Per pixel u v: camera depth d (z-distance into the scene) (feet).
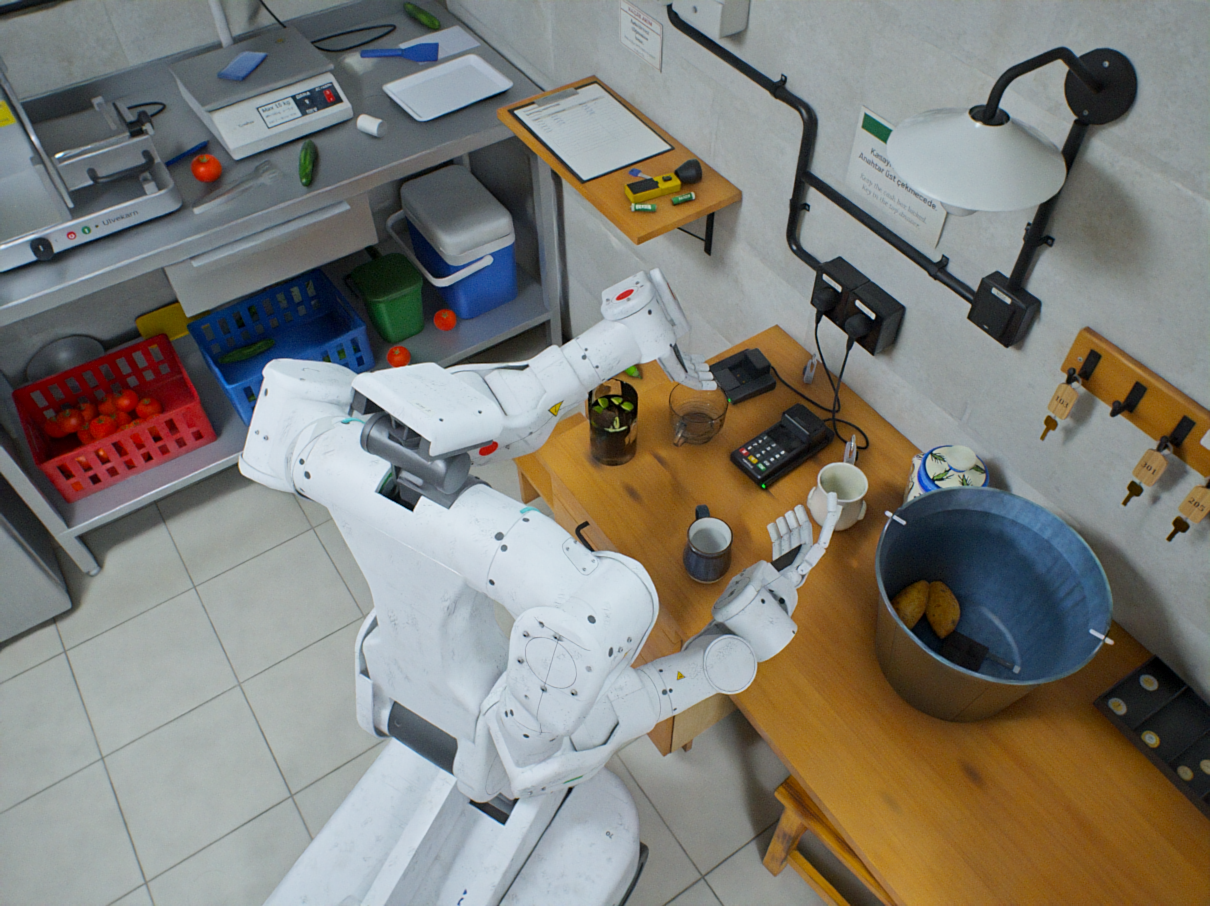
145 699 7.495
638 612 3.214
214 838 6.825
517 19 7.772
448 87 7.723
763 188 6.034
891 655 4.635
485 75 7.836
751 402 6.103
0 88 6.254
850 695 4.842
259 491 8.779
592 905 5.386
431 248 8.951
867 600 5.189
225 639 7.825
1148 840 4.387
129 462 8.015
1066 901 4.224
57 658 7.720
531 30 7.657
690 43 5.990
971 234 4.766
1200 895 4.237
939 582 5.104
